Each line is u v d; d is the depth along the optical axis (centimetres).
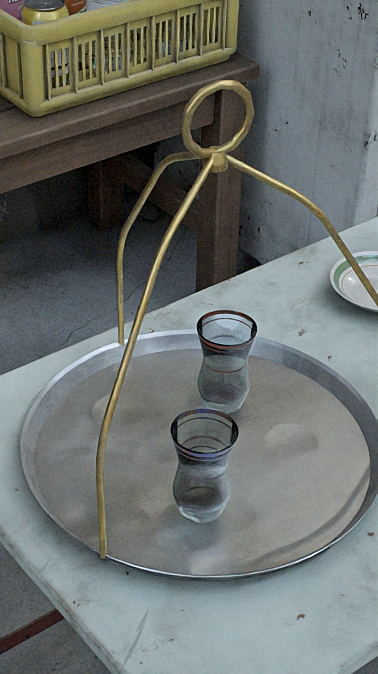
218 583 90.8
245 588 90.4
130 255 211.4
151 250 212.9
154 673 83.9
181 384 109.6
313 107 175.3
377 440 102.3
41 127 155.4
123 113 161.7
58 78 156.1
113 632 86.7
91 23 154.1
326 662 85.1
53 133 155.9
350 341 116.1
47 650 141.4
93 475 99.5
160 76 167.1
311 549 93.5
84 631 87.1
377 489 97.1
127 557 92.3
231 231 188.7
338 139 173.4
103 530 88.7
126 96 163.5
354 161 172.3
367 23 160.1
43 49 152.3
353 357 114.1
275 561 92.3
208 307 120.1
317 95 173.6
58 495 97.5
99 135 163.3
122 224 219.8
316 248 129.6
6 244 213.2
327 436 104.3
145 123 167.5
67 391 108.3
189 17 165.2
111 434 103.8
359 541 94.7
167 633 86.8
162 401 107.6
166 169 214.0
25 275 205.4
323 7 165.9
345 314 119.8
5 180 157.0
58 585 90.2
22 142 153.4
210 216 186.2
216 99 173.8
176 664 84.6
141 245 214.2
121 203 216.6
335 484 99.5
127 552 92.7
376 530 95.7
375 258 125.3
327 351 114.7
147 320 118.0
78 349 113.9
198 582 90.8
